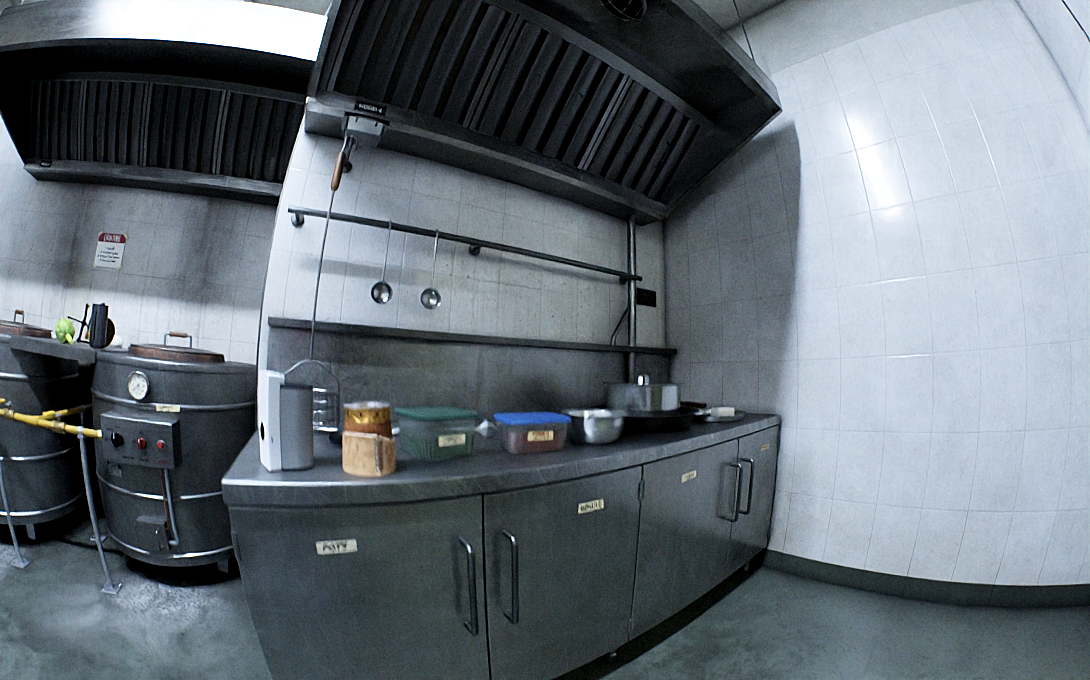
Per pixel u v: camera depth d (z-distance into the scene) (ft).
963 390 2.899
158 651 1.296
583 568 2.651
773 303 5.277
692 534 3.511
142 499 2.284
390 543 1.856
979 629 1.572
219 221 5.132
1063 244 1.796
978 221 2.800
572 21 3.852
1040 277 2.101
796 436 4.721
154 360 2.671
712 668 2.667
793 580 4.092
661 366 6.598
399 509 1.925
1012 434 2.254
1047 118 1.701
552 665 2.361
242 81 4.020
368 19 2.887
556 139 4.762
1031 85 1.775
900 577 2.980
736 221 5.902
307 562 1.546
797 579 4.092
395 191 4.241
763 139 5.484
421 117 3.819
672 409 4.063
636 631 2.943
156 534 2.181
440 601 1.962
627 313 6.033
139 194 4.018
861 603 3.076
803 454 4.583
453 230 4.675
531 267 5.334
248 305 5.461
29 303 2.282
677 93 5.009
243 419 3.824
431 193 4.524
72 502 1.950
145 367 2.575
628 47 4.298
